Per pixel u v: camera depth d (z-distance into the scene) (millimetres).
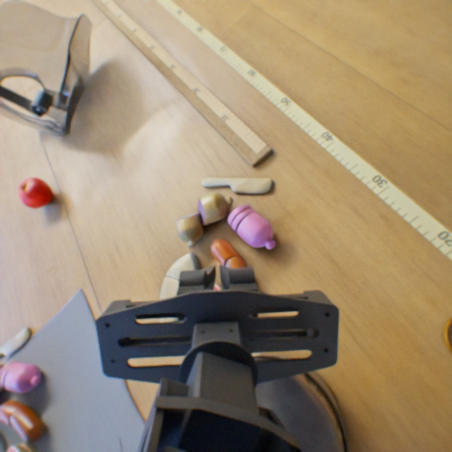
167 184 504
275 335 193
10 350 510
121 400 406
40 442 435
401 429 285
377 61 1116
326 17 1281
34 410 457
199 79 558
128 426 390
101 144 609
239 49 1426
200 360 134
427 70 1028
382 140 1010
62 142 665
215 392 117
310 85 1198
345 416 305
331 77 1172
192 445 111
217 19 1564
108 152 592
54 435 429
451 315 299
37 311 525
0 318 556
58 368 465
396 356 305
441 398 281
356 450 293
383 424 292
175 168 508
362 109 1076
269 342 178
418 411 285
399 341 308
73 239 549
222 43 565
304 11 1342
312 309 173
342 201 379
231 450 111
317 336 177
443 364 289
